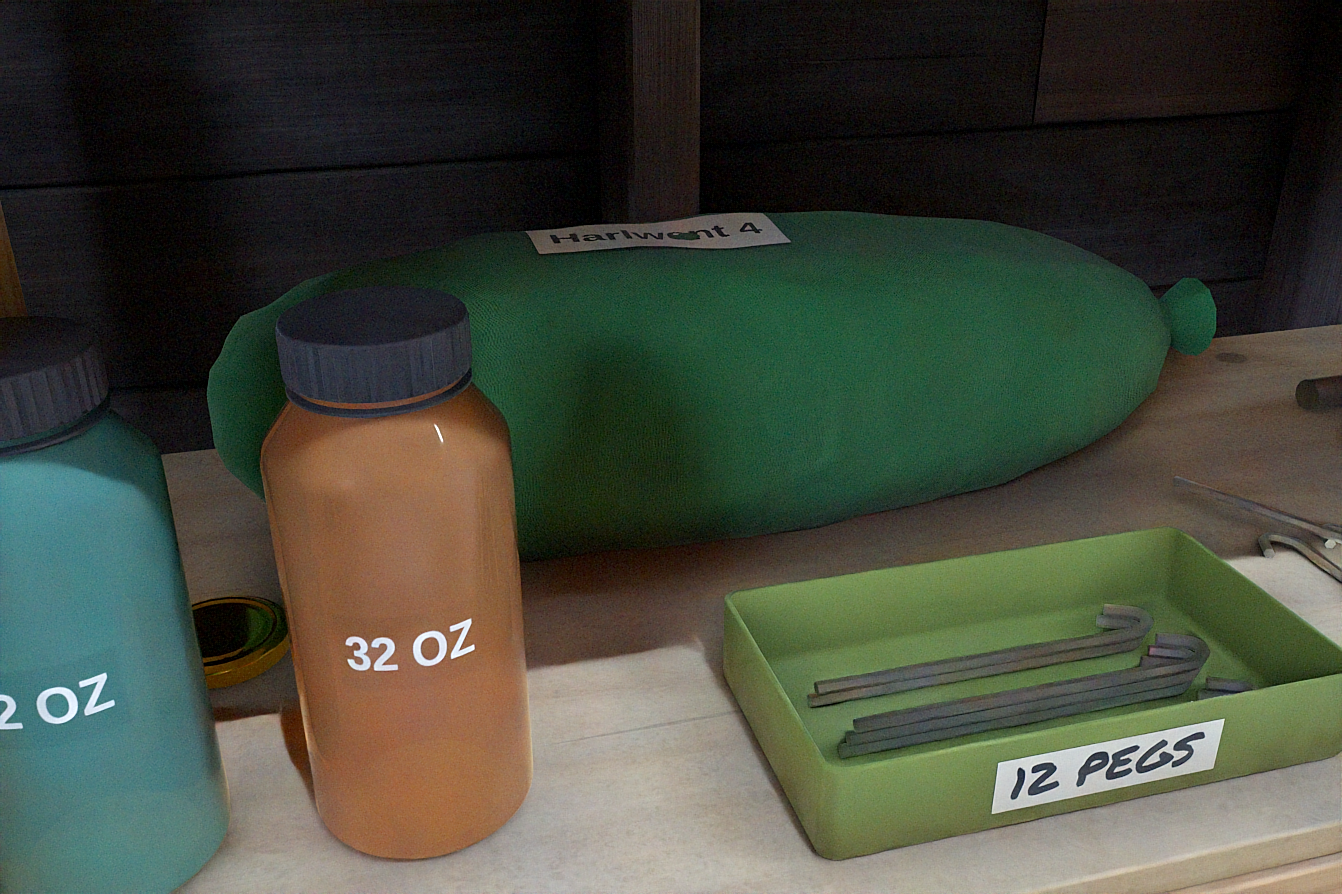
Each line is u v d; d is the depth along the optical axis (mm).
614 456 616
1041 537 686
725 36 884
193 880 454
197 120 817
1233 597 567
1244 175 1051
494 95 859
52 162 804
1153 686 537
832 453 649
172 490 747
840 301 635
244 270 863
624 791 497
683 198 822
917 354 646
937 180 976
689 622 610
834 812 448
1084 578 602
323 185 853
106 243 831
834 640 577
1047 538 685
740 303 621
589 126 885
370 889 449
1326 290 1023
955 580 581
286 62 816
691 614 616
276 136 834
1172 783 489
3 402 363
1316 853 482
